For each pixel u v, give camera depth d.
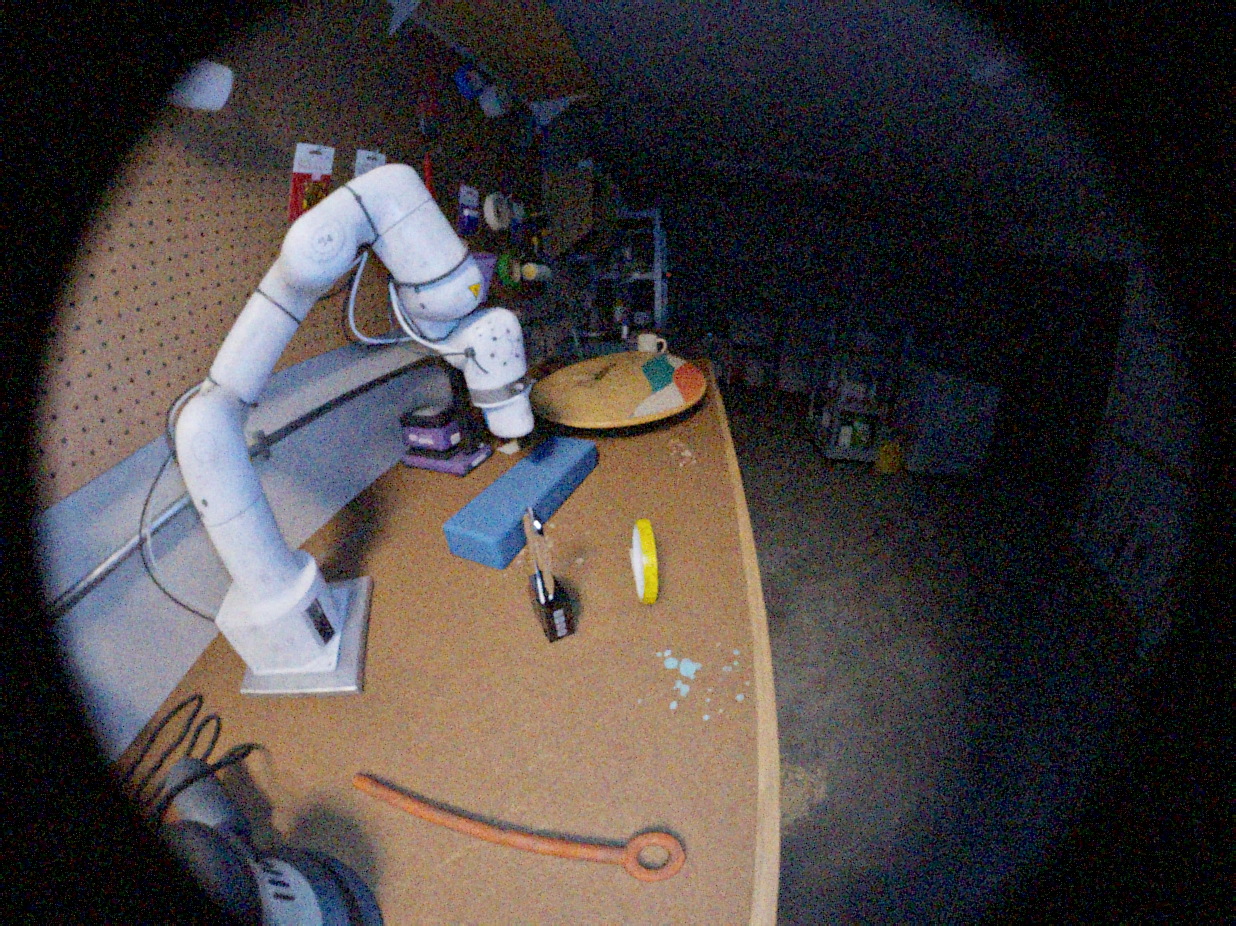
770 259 4.245
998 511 1.913
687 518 0.546
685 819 0.195
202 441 0.172
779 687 1.148
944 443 2.278
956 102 0.584
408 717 0.263
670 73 1.143
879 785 0.706
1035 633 0.949
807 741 0.934
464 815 0.189
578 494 0.610
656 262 2.023
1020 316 3.396
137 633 0.141
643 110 1.636
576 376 1.037
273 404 0.406
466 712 0.278
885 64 0.590
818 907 0.398
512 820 0.192
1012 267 2.672
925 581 1.487
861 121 1.198
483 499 0.504
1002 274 3.219
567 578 0.442
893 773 0.725
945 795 0.560
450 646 0.345
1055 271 1.802
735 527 0.522
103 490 0.120
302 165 0.271
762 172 2.558
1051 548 1.415
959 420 2.164
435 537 0.509
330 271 0.235
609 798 0.215
